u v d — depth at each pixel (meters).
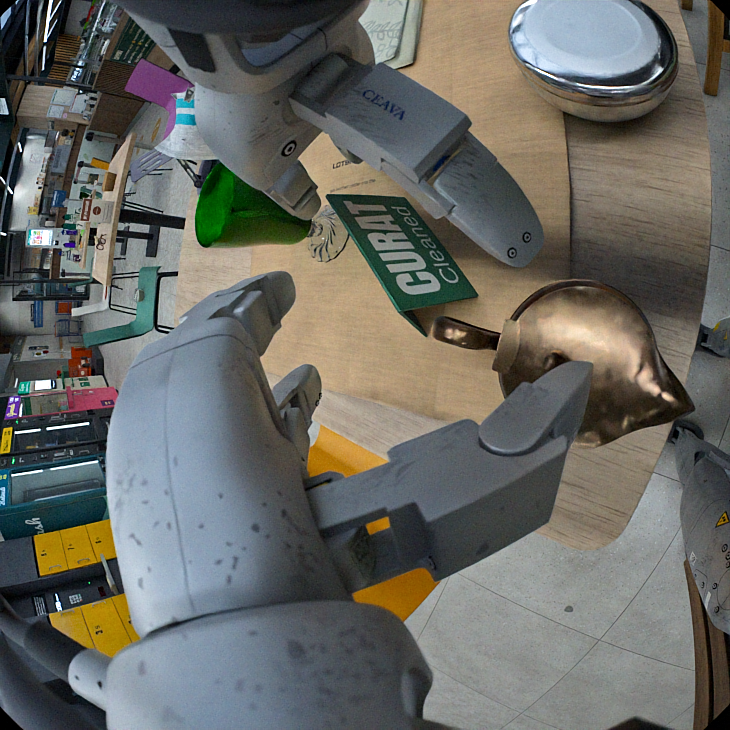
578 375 0.085
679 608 0.537
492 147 0.199
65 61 5.472
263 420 0.063
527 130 0.181
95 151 4.629
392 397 0.269
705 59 0.361
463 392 0.230
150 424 0.053
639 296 0.155
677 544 0.583
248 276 0.400
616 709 0.573
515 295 0.202
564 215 0.176
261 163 0.120
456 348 0.232
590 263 0.173
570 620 0.766
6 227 4.873
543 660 0.805
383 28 0.232
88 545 1.935
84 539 1.971
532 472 0.060
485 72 0.190
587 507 0.178
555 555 0.821
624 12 0.084
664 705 0.450
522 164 0.188
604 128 0.150
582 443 0.137
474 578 0.995
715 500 0.218
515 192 0.093
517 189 0.093
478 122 0.202
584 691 0.679
